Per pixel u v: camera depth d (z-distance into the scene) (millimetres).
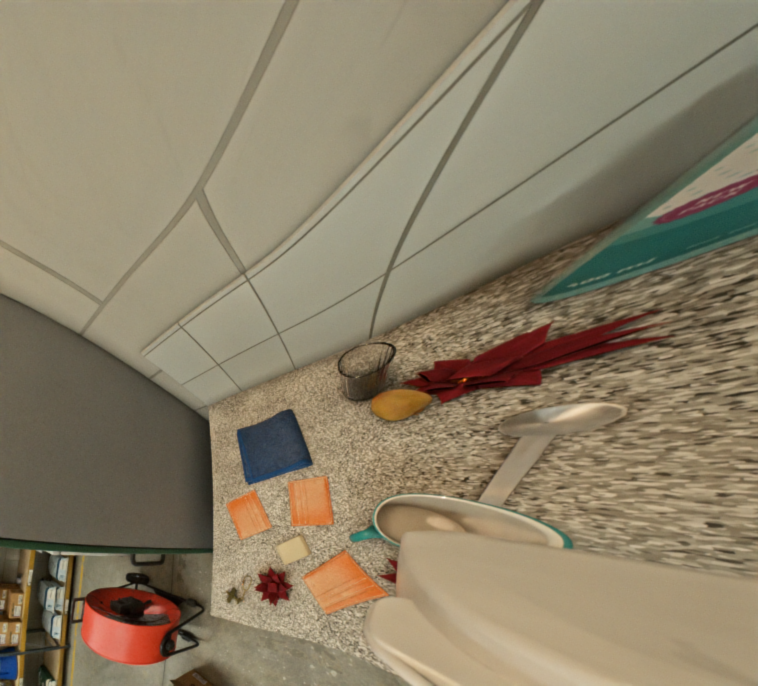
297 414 420
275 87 160
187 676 1158
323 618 296
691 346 200
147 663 977
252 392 526
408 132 174
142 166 184
